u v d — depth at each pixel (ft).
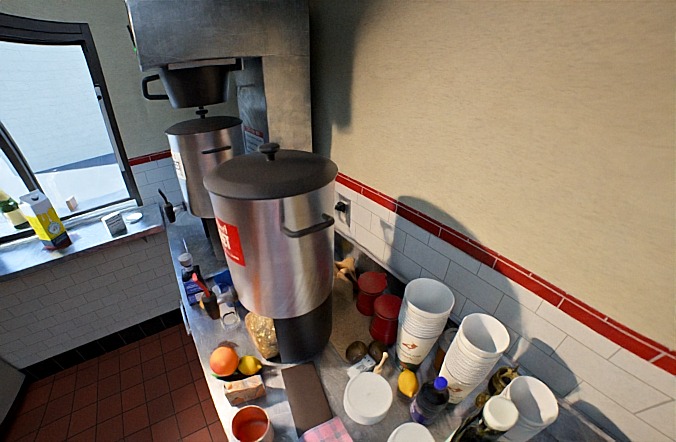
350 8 2.102
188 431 4.015
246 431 1.720
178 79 2.178
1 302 3.632
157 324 5.676
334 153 3.070
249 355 2.268
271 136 2.748
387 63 2.019
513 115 1.384
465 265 2.026
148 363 5.085
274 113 2.647
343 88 2.568
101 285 4.584
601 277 1.209
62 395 4.280
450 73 1.619
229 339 2.406
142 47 1.739
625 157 0.995
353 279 2.900
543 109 1.233
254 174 1.473
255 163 1.604
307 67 2.599
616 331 1.179
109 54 3.179
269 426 1.559
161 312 5.631
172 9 1.721
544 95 1.203
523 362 1.769
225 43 2.067
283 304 1.785
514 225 1.595
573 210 1.259
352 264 3.009
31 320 4.005
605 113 1.007
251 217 1.416
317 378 2.057
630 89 0.920
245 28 2.091
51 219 3.304
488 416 1.070
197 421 4.179
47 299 4.045
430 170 2.040
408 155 2.177
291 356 2.149
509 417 1.041
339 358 2.249
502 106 1.419
